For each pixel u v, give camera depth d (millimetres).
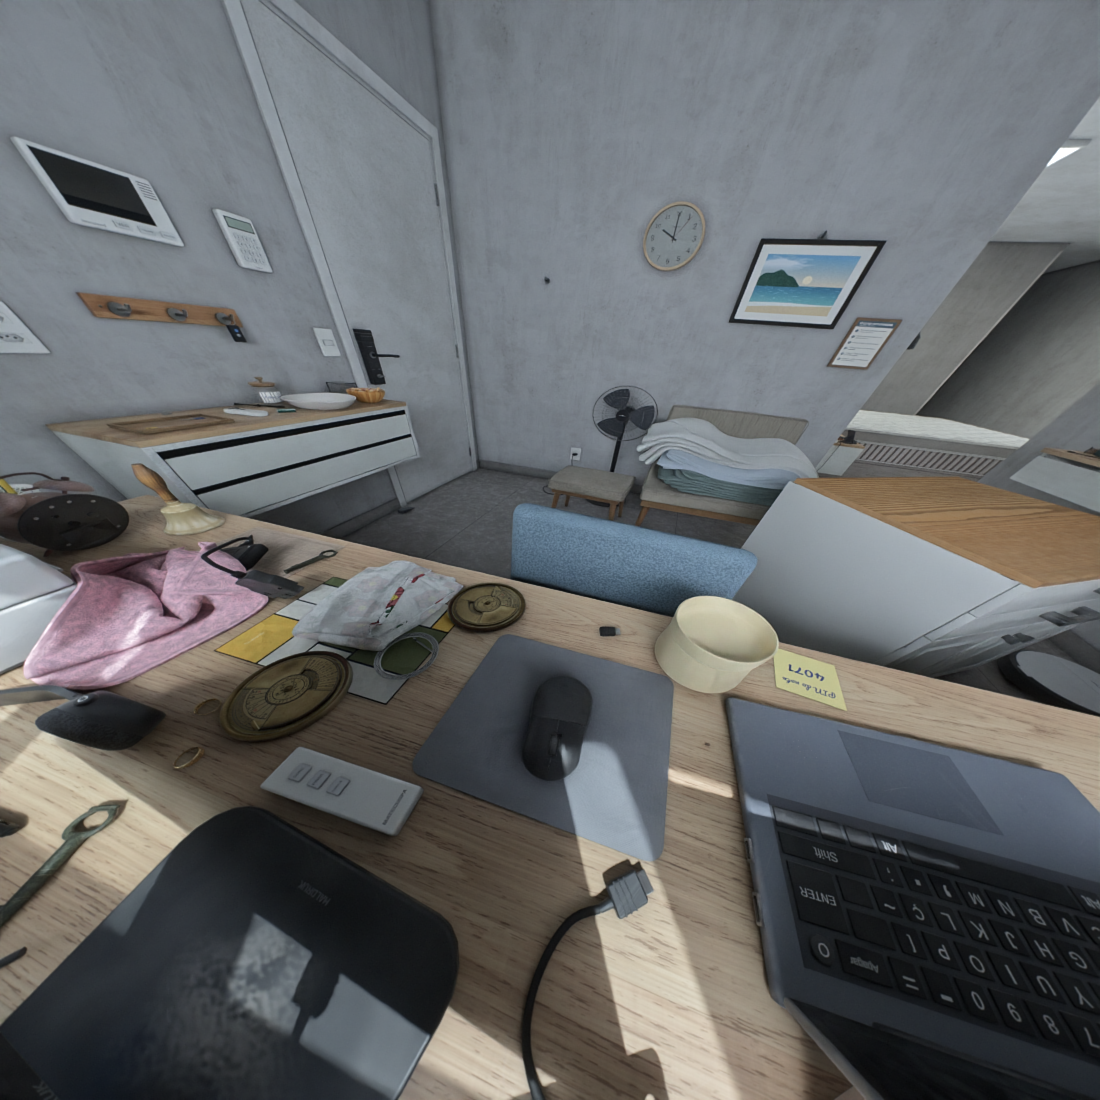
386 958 197
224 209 961
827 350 1672
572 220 1601
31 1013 173
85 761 280
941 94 1127
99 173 749
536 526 543
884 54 1106
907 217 1322
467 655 403
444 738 315
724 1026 192
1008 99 1101
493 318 1999
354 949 199
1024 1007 197
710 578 487
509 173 1549
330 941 201
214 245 966
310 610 426
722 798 292
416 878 234
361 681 362
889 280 1451
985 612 680
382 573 502
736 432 1959
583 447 2432
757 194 1387
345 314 1376
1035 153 1153
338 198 1217
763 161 1325
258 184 1009
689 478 1622
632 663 412
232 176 954
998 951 216
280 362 1216
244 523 628
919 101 1146
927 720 374
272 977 188
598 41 1240
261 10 903
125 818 251
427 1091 169
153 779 273
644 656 423
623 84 1290
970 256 1345
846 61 1133
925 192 1270
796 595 1106
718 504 1621
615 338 1894
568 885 237
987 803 292
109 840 240
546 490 2491
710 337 1768
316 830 253
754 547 1266
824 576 1006
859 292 1501
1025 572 633
